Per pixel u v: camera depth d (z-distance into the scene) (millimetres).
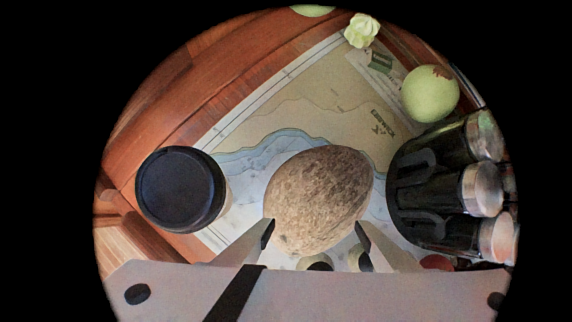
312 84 245
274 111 236
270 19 228
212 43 217
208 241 226
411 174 234
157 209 119
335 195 148
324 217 148
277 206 155
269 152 237
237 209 232
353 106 258
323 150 170
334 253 260
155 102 204
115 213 324
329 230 151
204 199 126
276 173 173
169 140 211
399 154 259
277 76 235
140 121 201
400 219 257
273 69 233
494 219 148
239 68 224
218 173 133
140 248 187
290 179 154
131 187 204
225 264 68
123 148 198
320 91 248
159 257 192
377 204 271
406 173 239
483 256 159
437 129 201
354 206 157
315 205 145
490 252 148
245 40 223
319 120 249
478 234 159
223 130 224
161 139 209
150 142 206
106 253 875
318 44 244
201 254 225
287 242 159
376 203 271
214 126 222
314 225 147
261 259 240
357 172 163
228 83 224
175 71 177
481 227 157
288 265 248
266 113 234
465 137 153
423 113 225
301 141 245
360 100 260
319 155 163
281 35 233
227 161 227
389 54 269
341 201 150
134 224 187
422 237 228
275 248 243
